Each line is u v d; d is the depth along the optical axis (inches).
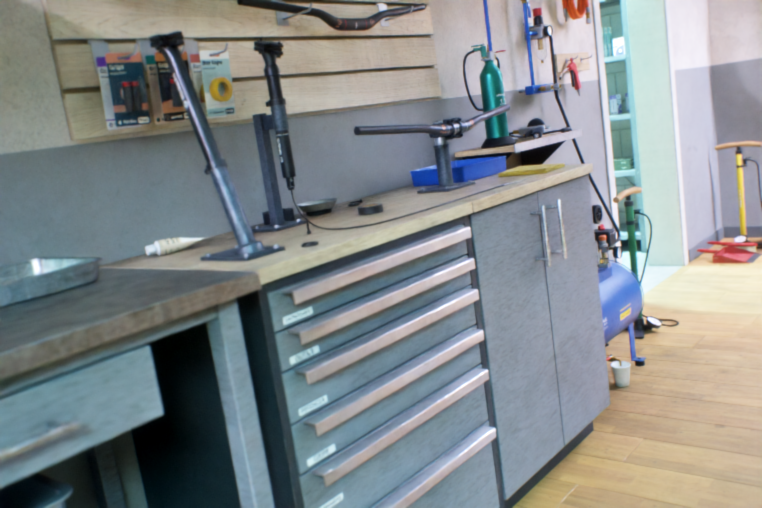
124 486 67.15
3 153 59.06
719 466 85.98
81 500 64.07
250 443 49.08
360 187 91.14
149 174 69.00
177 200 71.30
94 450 62.09
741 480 82.38
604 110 143.69
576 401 89.63
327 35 85.70
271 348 52.96
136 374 42.71
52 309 45.19
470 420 72.26
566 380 87.62
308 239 62.16
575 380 89.41
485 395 74.49
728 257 175.33
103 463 62.60
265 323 52.53
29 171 60.62
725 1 189.89
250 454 49.08
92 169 64.75
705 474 84.70
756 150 193.14
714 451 89.54
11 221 59.55
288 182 70.26
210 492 61.61
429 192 84.65
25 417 37.94
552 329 85.00
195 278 48.64
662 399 106.24
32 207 60.81
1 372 35.88
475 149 105.95
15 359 36.38
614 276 116.64
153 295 44.91
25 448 36.23
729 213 200.70
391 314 63.10
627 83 209.84
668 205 177.98
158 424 64.33
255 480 49.41
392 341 61.08
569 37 133.45
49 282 50.19
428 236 67.22
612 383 114.61
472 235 72.70
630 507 80.31
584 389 91.27
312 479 56.07
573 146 134.77
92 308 43.66
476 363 73.03
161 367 61.99
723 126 196.77
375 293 61.56
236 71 75.74
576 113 135.65
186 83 57.89
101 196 65.39
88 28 63.67
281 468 54.88
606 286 113.17
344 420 56.76
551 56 124.29
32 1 60.77
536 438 82.19
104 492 62.72
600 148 143.48
